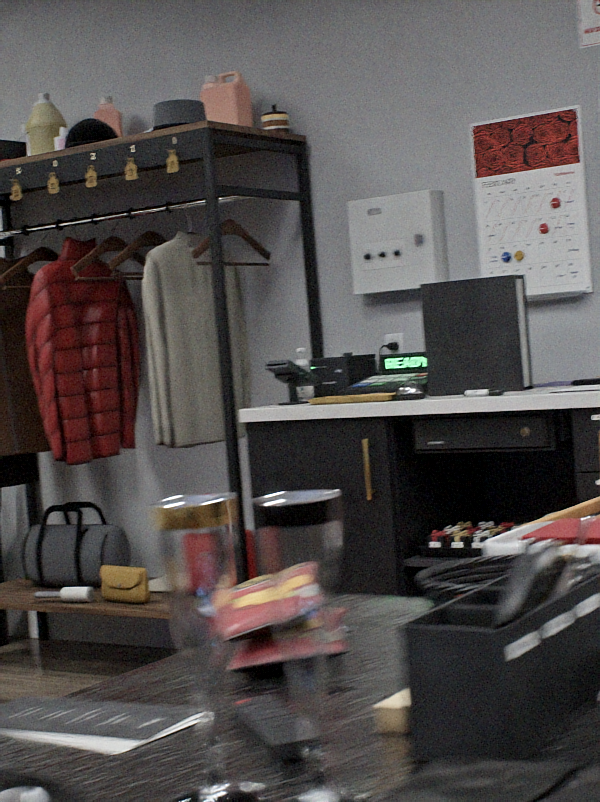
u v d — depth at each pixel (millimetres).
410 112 4223
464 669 1004
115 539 4730
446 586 1427
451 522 3945
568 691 1095
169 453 4876
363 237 4253
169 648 4927
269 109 4517
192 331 4334
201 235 4398
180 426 4244
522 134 4011
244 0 4539
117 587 4447
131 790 1016
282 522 914
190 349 4321
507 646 994
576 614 1118
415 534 3761
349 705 1206
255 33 4524
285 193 4309
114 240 4542
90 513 5115
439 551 3682
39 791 971
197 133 3996
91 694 1317
